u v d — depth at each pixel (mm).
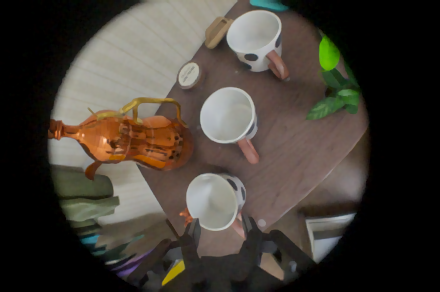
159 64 318
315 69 219
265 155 251
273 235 118
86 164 218
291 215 877
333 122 202
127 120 196
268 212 239
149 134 225
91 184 313
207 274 88
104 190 330
